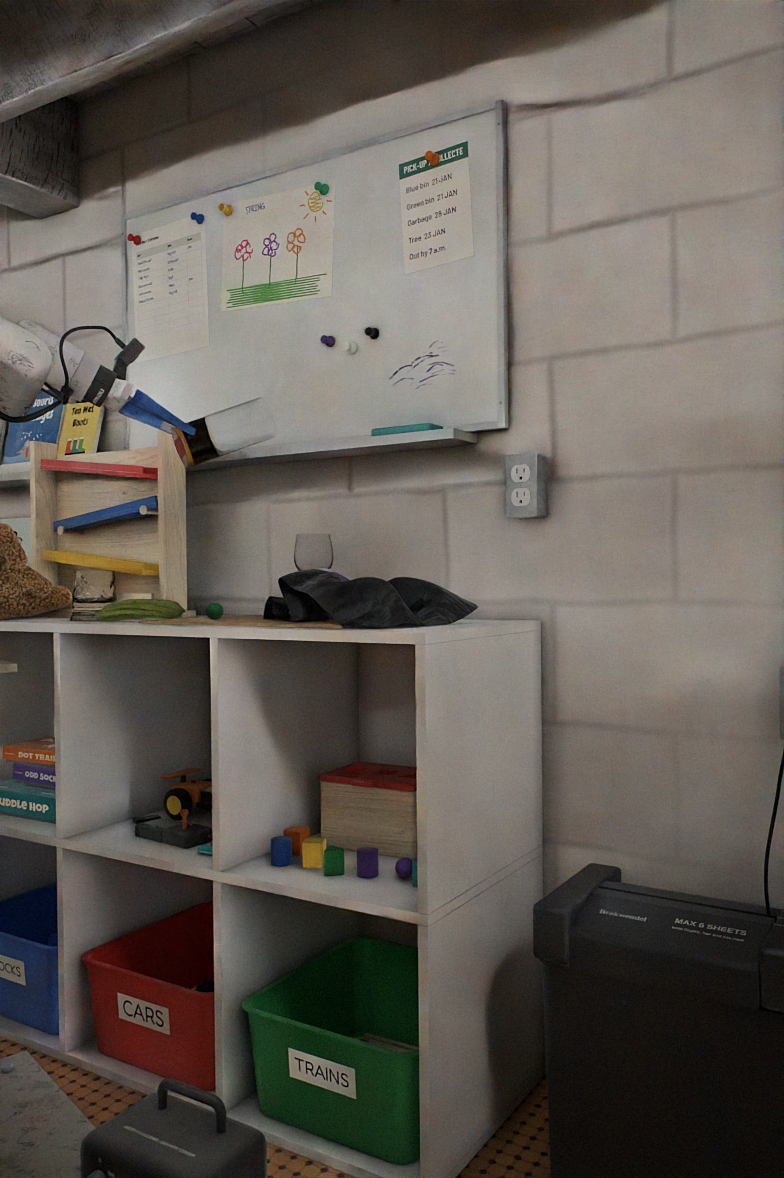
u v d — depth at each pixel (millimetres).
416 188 1684
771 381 1388
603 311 1522
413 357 1694
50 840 1665
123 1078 1576
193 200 1970
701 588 1447
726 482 1425
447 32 1663
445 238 1655
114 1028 1619
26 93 1687
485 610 1643
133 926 1787
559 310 1561
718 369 1428
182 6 1481
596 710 1539
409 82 1706
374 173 1731
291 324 1839
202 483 1990
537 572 1590
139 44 1535
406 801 1505
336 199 1777
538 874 1572
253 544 1919
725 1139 1144
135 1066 1601
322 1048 1375
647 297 1483
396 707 1733
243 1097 1498
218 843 1454
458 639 1332
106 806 1732
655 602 1485
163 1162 984
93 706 1707
